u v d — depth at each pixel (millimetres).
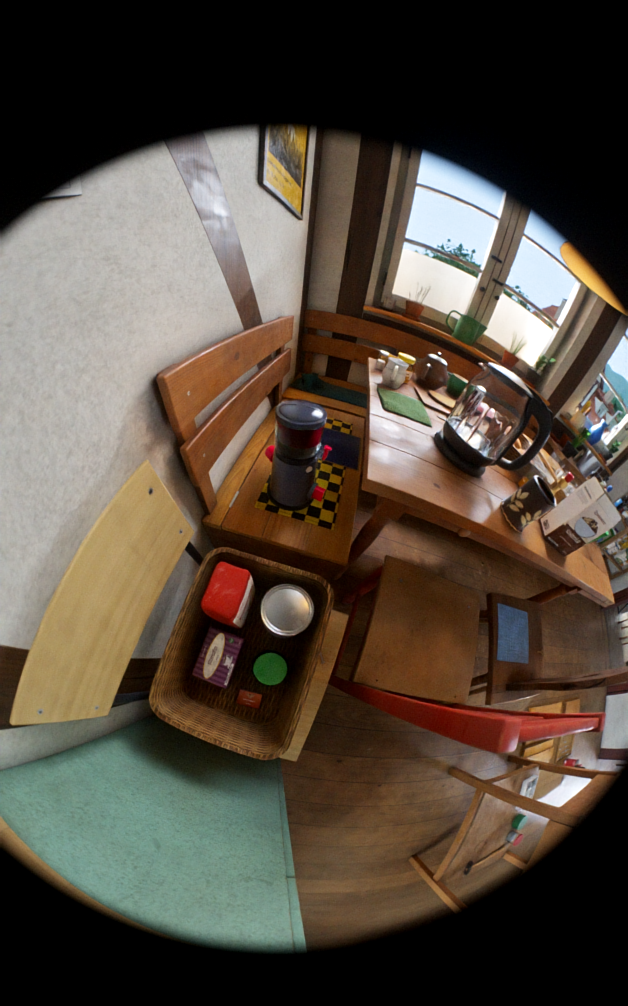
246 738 313
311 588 465
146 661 488
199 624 453
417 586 566
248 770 415
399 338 787
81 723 241
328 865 307
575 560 294
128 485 240
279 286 474
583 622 815
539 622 484
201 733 281
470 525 334
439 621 515
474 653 461
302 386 1053
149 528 298
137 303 163
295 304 670
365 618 958
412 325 716
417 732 677
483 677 481
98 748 247
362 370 1070
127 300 147
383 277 583
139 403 274
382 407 479
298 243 391
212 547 795
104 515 216
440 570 1081
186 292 220
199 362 308
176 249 139
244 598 403
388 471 360
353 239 409
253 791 320
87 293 96
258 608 526
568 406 490
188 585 673
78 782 134
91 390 183
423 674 447
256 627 504
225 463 686
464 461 373
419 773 561
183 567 612
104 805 122
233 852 124
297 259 460
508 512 325
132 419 275
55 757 148
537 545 307
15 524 139
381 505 509
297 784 582
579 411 439
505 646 458
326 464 762
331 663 473
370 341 893
